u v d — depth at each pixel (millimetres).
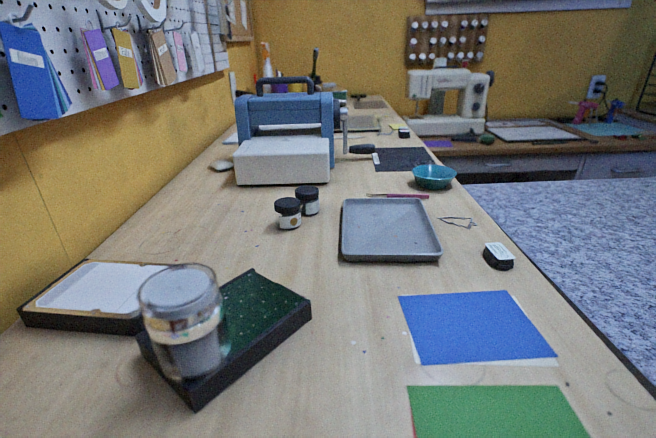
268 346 351
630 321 539
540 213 866
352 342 365
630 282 621
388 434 280
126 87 559
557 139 1564
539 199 937
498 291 428
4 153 407
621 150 1496
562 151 1499
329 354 352
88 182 546
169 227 607
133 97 677
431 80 1600
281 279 465
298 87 1738
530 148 1494
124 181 640
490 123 1908
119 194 624
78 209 523
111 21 572
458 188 717
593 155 1532
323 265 490
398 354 349
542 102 1930
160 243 559
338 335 374
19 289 422
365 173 814
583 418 286
